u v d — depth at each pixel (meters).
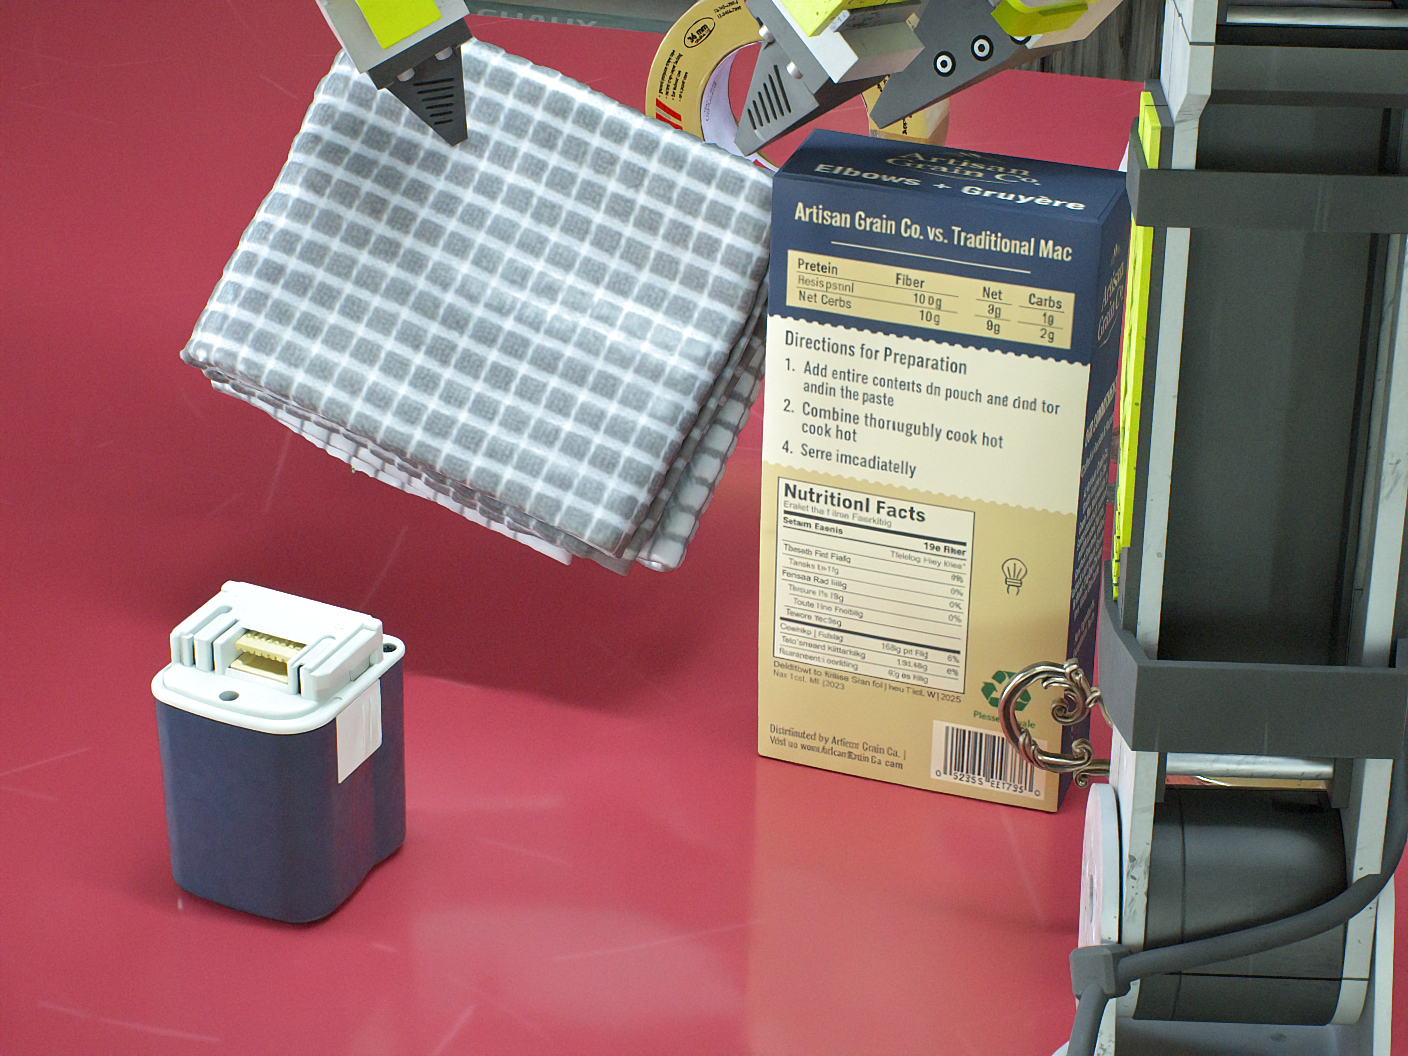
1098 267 0.975
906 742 1.072
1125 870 0.761
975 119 1.612
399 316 1.092
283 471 1.275
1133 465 0.735
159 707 0.989
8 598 1.185
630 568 1.210
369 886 1.028
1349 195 0.707
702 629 1.171
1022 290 0.986
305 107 1.616
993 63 1.047
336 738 0.984
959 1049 0.958
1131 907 0.761
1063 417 1.000
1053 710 0.972
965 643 1.046
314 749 0.977
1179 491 0.770
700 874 1.036
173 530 1.231
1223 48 0.680
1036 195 0.985
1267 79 0.682
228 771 0.985
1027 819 1.065
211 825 0.999
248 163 1.551
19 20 1.721
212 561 1.211
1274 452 0.765
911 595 1.045
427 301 1.092
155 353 1.367
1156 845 0.768
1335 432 0.763
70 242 1.467
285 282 1.100
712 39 1.419
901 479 1.027
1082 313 0.983
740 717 1.119
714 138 1.450
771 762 1.094
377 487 1.264
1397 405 0.727
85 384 1.340
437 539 1.228
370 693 0.998
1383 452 0.733
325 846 0.996
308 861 0.995
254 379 1.091
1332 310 0.751
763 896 1.025
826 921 1.014
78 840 1.049
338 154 1.109
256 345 1.093
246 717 0.974
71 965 0.990
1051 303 0.985
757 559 1.217
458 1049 0.956
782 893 1.027
